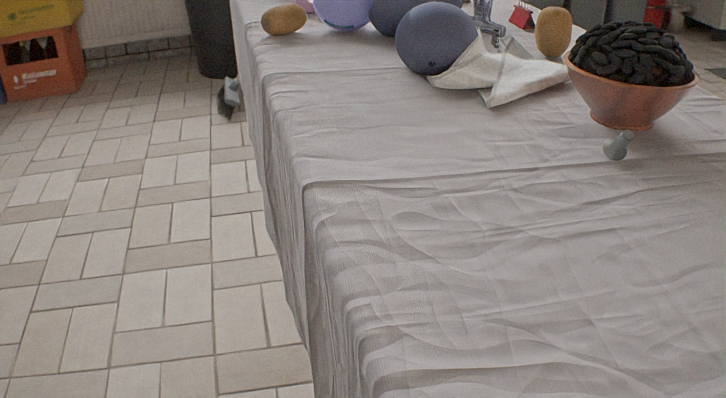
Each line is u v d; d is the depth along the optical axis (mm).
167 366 1304
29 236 1777
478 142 551
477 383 302
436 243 415
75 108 2738
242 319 1442
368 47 823
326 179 488
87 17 3029
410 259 398
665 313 341
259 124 961
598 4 3228
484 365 314
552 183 482
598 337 328
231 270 1612
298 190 510
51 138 2440
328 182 484
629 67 514
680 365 304
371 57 782
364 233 423
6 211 1917
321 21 963
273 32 869
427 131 574
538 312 350
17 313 1457
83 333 1396
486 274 383
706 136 558
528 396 293
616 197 461
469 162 517
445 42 667
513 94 627
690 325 330
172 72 3119
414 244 414
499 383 302
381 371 311
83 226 1821
